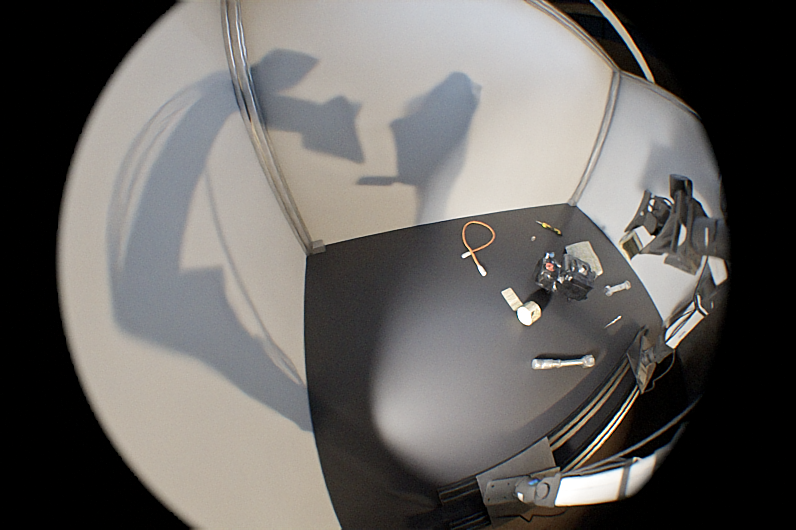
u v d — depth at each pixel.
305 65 0.279
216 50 0.119
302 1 0.131
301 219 0.610
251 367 0.241
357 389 0.408
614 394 0.249
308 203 0.586
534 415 0.309
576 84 0.338
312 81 0.318
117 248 0.053
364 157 0.521
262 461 0.143
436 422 0.345
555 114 0.464
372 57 0.304
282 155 0.442
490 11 0.186
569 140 0.562
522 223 0.777
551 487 0.093
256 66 0.232
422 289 0.590
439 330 0.501
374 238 0.749
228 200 0.271
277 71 0.266
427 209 0.734
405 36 0.268
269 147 0.389
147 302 0.088
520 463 0.209
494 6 0.168
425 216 0.759
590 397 0.274
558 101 0.417
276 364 0.319
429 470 0.264
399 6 0.193
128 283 0.065
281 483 0.139
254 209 0.370
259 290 0.342
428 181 0.637
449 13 0.210
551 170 0.692
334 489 0.225
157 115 0.071
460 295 0.567
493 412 0.341
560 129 0.518
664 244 0.099
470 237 0.728
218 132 0.220
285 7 0.130
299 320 0.506
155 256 0.108
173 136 0.114
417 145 0.527
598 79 0.279
